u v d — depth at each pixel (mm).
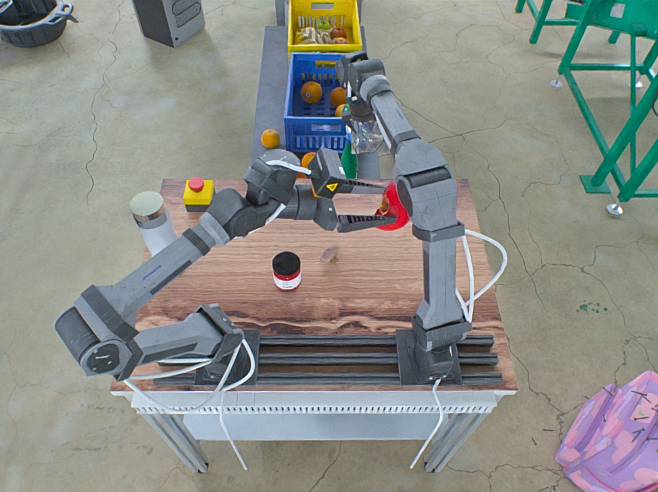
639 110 2108
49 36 3138
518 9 3426
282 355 1065
